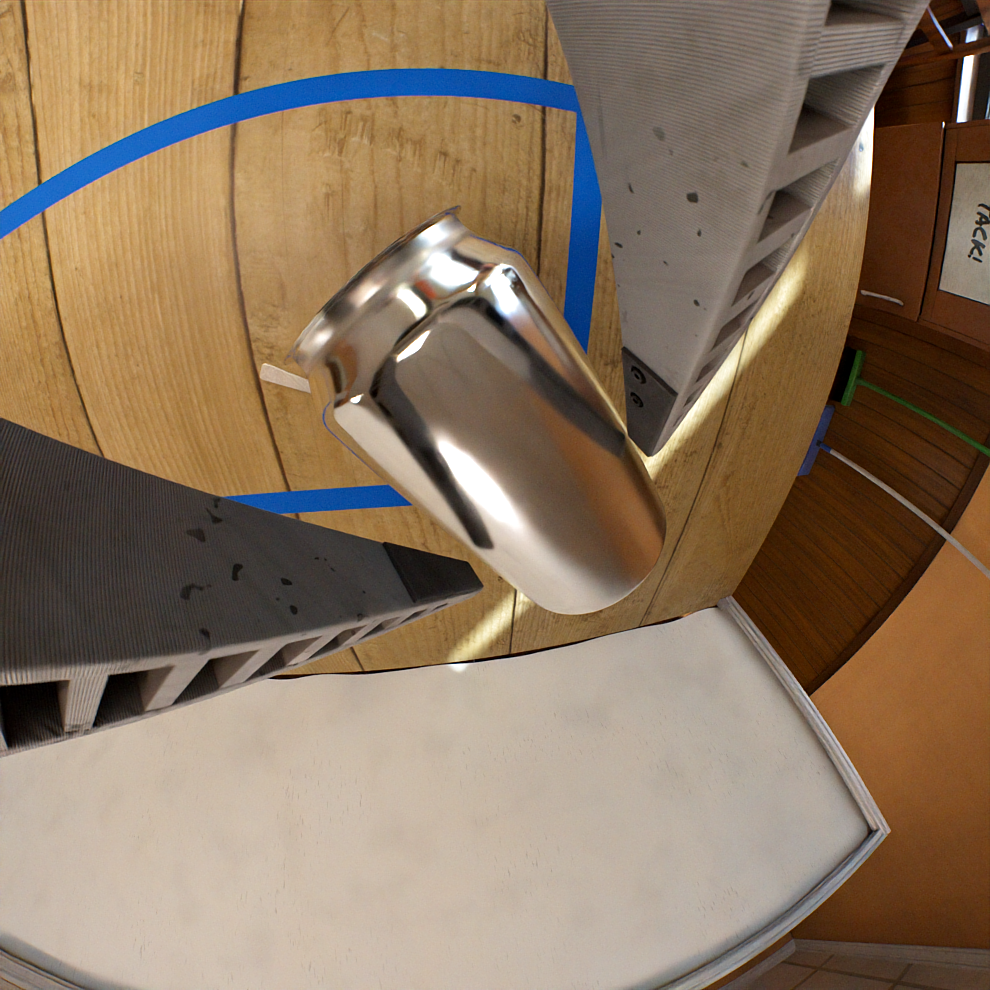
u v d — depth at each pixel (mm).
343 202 199
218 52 82
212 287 206
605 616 578
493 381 62
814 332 335
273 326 241
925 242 372
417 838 335
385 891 270
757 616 1873
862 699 1063
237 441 287
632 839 331
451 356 57
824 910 729
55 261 123
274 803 344
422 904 261
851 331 1043
